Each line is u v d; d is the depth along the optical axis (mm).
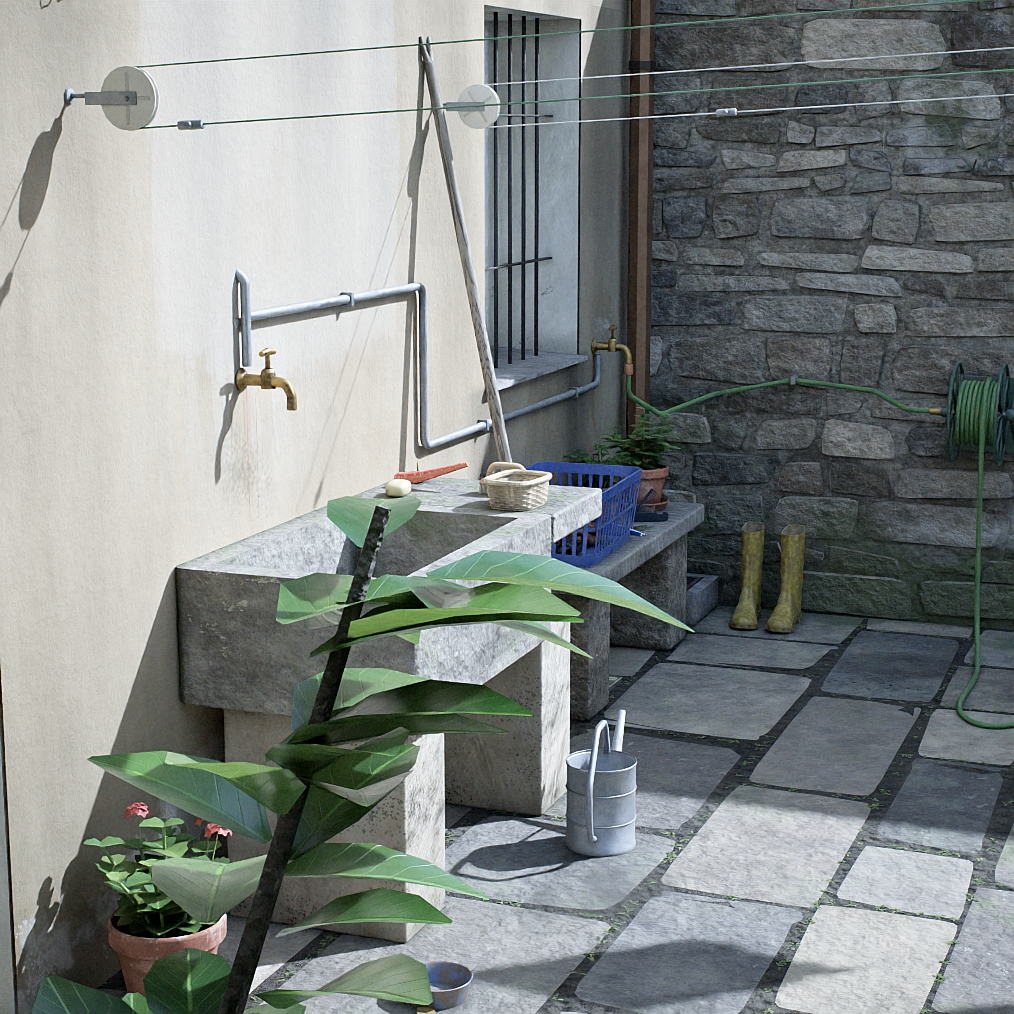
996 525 6721
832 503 6909
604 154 6614
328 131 4666
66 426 3719
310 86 4563
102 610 3882
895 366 6739
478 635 4270
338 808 700
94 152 3743
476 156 5548
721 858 4654
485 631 4309
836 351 6813
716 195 6865
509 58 6023
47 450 3666
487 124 5183
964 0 3049
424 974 644
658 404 7080
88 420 3788
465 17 5402
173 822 3794
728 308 6915
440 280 5367
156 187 3961
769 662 6357
